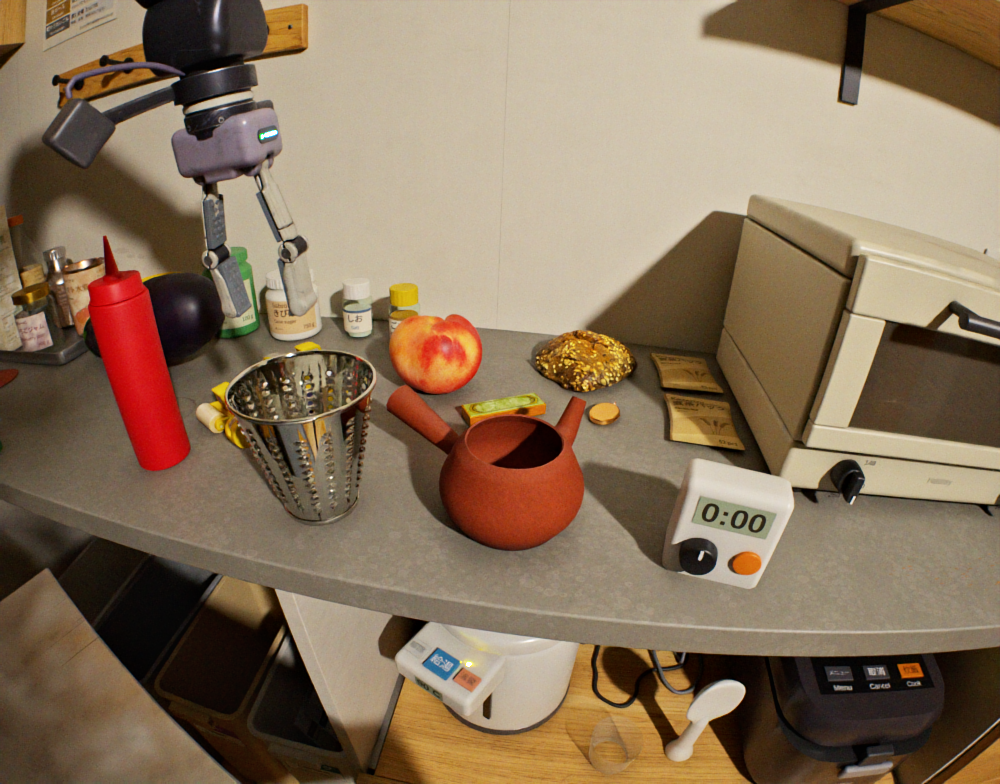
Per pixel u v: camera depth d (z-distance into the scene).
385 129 0.589
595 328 0.689
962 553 0.341
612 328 0.685
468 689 0.522
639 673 0.766
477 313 0.704
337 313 0.734
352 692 0.552
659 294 0.650
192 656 0.772
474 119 0.570
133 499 0.370
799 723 0.505
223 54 0.187
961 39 0.355
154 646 0.887
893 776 0.558
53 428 0.450
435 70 0.543
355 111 0.580
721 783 0.596
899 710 0.469
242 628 0.938
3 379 0.532
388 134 0.592
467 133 0.580
